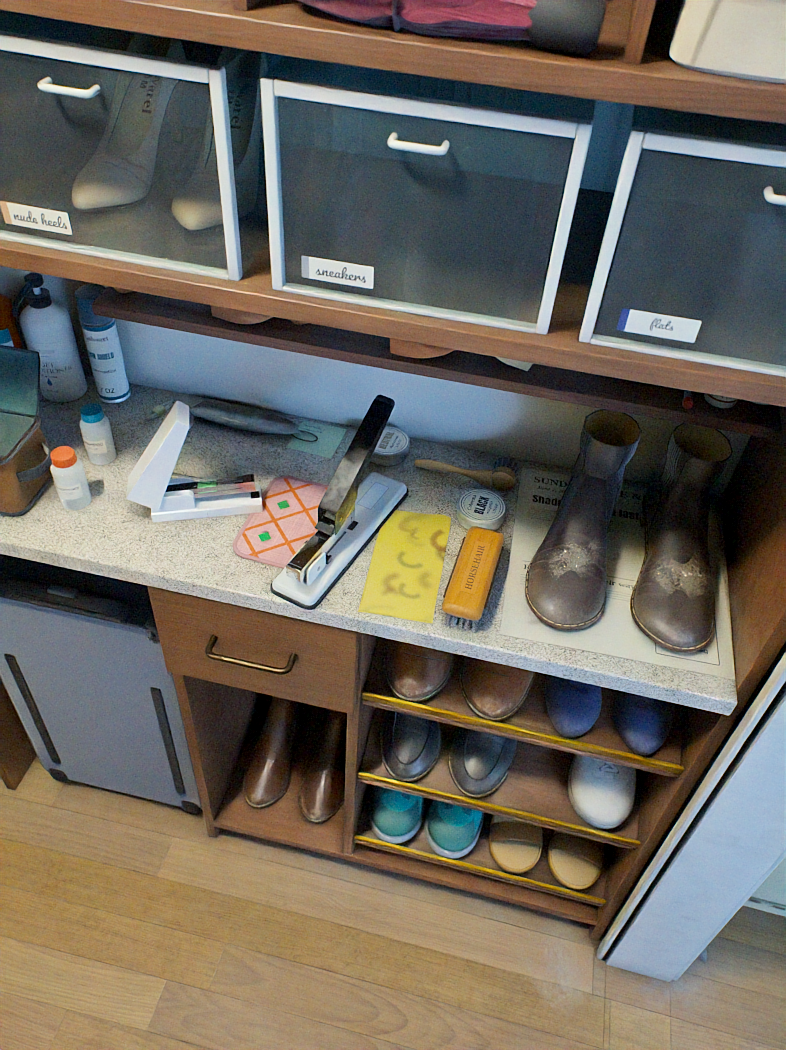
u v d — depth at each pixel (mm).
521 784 1455
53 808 1778
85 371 1433
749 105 613
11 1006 1522
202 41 668
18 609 1370
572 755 1482
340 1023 1529
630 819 1427
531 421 1294
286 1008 1541
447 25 634
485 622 1104
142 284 838
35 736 1681
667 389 1134
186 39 670
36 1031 1497
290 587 1103
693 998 1596
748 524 1146
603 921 1592
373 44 641
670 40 674
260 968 1584
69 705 1560
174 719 1508
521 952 1631
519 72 632
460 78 643
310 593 1098
